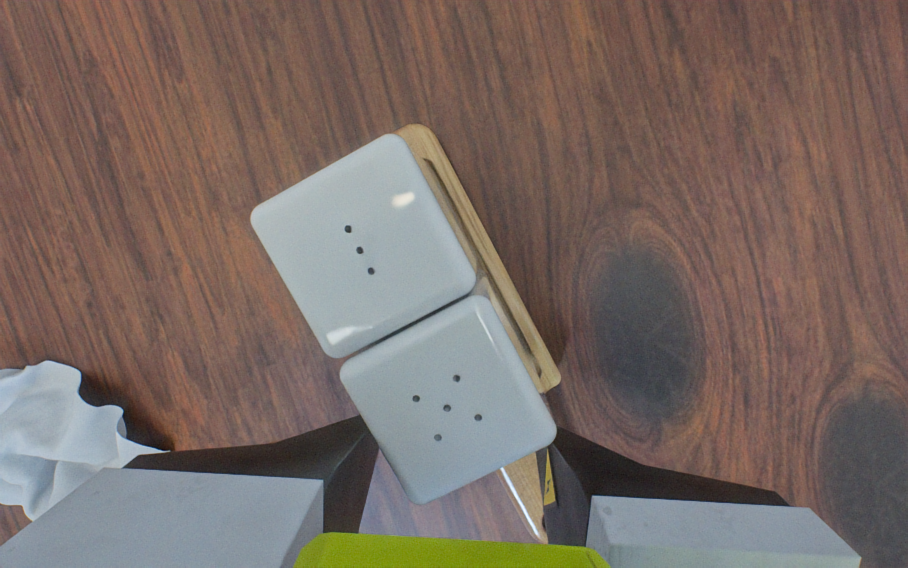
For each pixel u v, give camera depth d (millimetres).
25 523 197
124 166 178
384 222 105
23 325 187
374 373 110
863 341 177
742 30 165
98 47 173
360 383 110
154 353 186
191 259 181
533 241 177
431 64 170
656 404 183
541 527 177
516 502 177
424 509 191
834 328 177
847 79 166
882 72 166
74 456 176
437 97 171
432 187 115
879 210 171
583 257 177
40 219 181
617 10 166
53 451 173
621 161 172
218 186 178
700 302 177
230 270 181
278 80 172
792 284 176
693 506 79
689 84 168
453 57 169
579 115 170
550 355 171
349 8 168
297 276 107
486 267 170
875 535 187
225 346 185
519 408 110
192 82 173
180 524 68
